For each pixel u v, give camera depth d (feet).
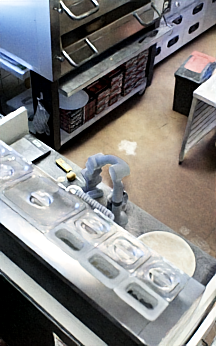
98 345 5.267
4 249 5.945
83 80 10.792
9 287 5.986
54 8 8.926
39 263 5.303
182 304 5.084
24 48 10.182
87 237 5.617
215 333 9.060
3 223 5.597
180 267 6.767
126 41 12.205
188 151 12.885
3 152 6.752
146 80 14.203
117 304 4.898
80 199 6.253
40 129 11.533
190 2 15.113
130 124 13.617
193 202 11.517
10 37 10.320
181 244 7.066
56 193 6.248
